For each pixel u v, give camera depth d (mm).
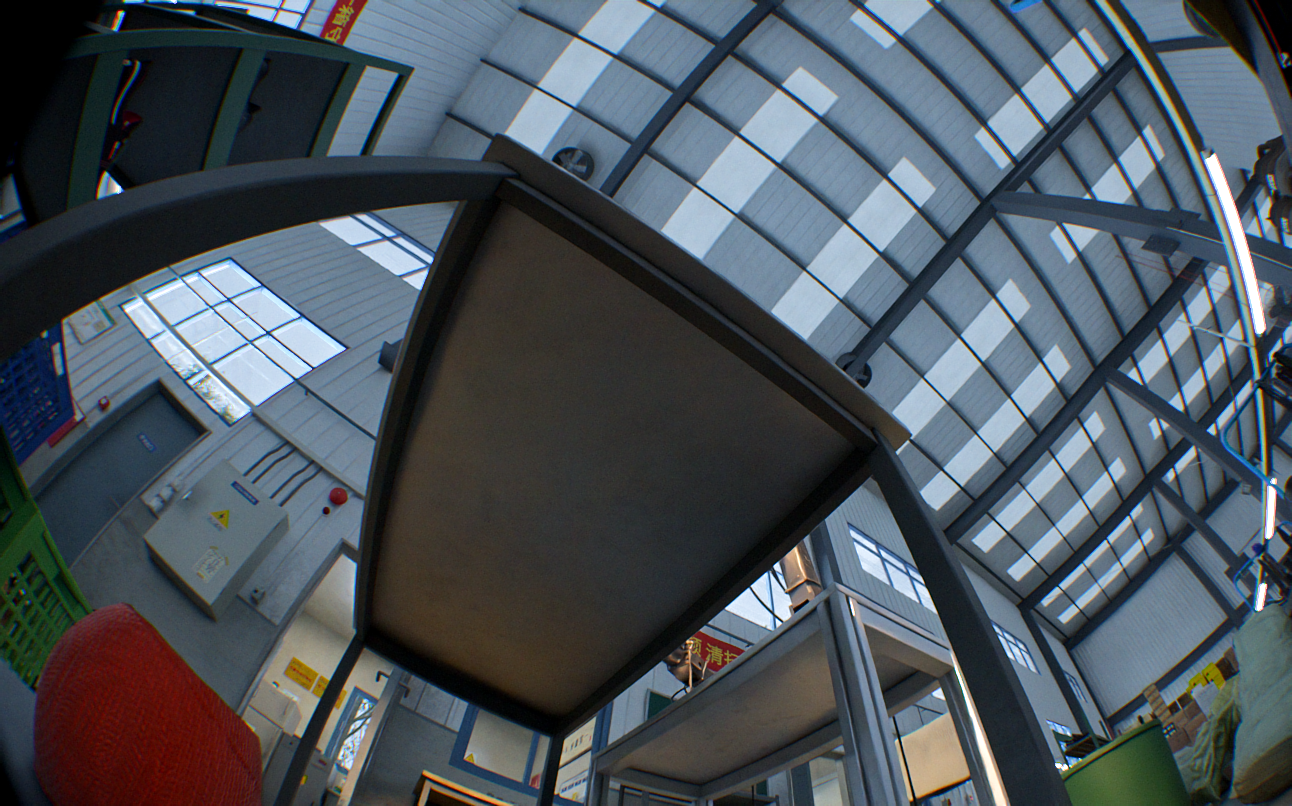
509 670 821
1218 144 4809
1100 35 4922
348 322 3550
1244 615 9622
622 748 814
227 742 56
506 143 349
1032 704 8682
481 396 501
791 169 7650
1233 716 1610
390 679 1431
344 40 2583
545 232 406
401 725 1874
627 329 470
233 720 63
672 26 5942
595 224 406
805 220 8191
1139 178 6941
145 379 1366
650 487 581
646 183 7620
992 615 11391
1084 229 8022
